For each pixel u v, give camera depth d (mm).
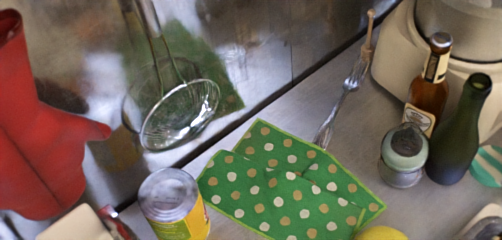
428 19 724
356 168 817
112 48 601
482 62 723
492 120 761
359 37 964
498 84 719
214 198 806
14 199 582
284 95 899
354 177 807
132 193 808
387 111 868
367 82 901
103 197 766
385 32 800
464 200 777
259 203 793
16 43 468
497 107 737
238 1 690
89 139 610
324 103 885
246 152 845
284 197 785
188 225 709
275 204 787
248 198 800
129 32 602
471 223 737
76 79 595
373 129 852
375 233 699
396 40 784
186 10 639
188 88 736
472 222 738
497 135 830
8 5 486
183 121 777
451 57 734
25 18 506
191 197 699
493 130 797
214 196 808
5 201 577
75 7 535
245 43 756
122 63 626
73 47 565
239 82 807
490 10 643
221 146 855
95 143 683
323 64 940
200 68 726
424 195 786
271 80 862
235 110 849
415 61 772
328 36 891
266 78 849
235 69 779
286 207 784
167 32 642
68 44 558
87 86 612
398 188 795
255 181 811
